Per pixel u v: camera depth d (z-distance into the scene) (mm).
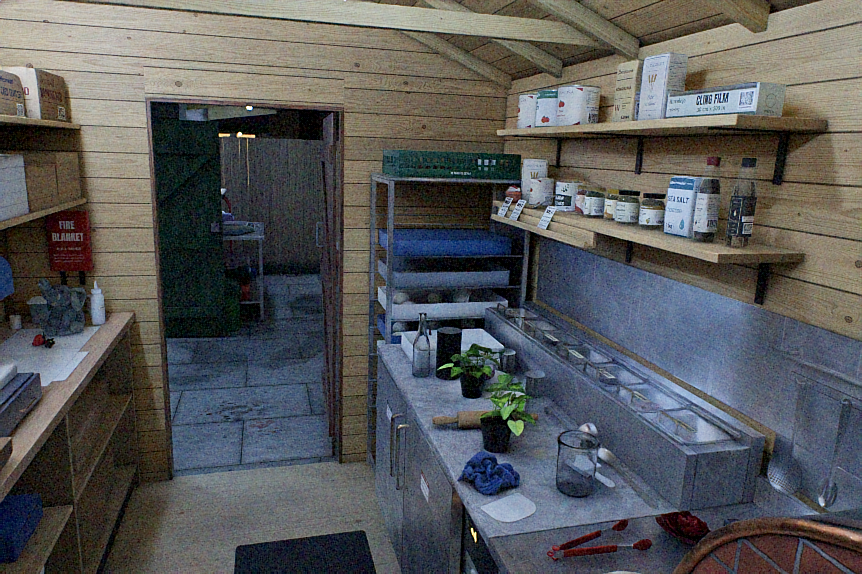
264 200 8511
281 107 3056
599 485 1705
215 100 2971
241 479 3351
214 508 3076
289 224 8670
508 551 1407
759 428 1677
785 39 1566
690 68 1914
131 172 2948
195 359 5192
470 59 3202
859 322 1388
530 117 2635
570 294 2687
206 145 5400
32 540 1960
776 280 1610
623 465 1821
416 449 2149
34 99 2414
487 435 1856
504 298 3322
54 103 2596
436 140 3298
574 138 2635
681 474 1584
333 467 3513
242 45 2953
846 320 1418
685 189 1706
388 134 3225
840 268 1430
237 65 2966
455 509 1754
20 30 2710
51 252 2897
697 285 1905
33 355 2408
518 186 3224
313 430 3967
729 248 1545
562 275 2756
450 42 3153
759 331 1662
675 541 1466
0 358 2362
